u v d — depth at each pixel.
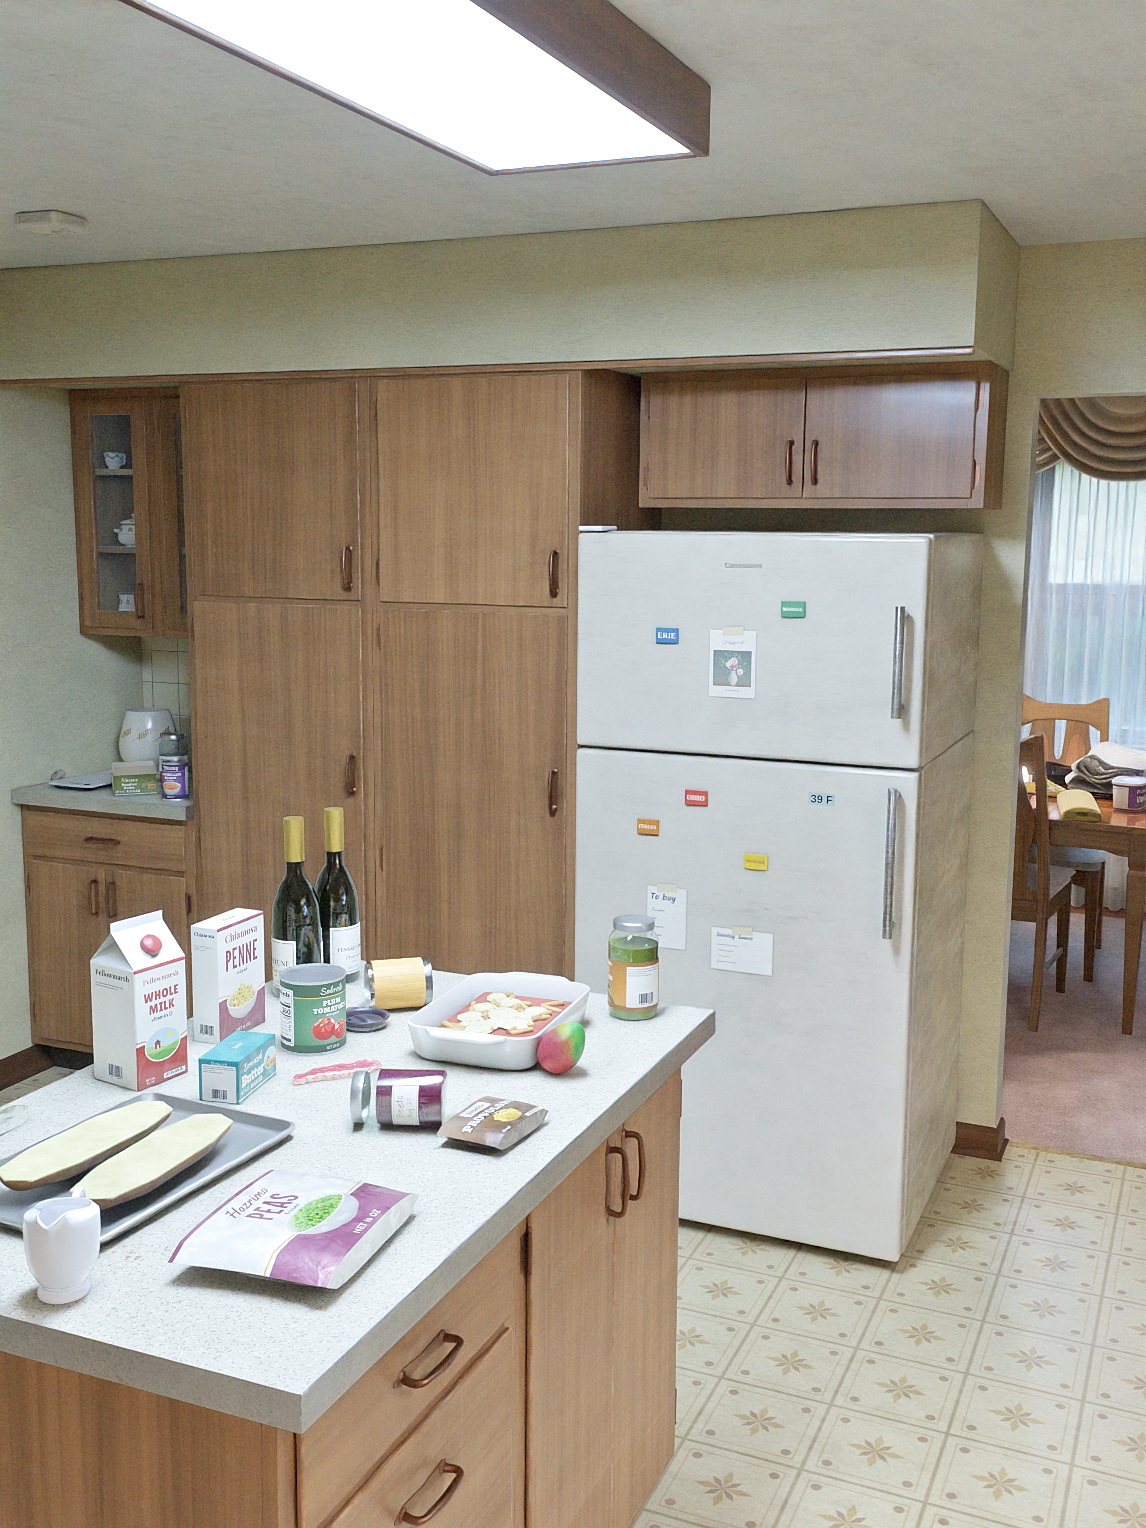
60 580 4.815
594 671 3.666
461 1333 1.879
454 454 3.953
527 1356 2.090
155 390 4.659
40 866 4.706
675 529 4.384
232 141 2.893
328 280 4.007
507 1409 2.023
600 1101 2.211
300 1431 1.480
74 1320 1.607
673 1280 2.636
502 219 3.604
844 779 3.457
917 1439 2.962
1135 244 3.810
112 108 2.675
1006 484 4.007
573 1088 2.260
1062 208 3.452
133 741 4.953
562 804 3.968
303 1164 1.990
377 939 4.266
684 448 4.008
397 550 4.059
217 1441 1.564
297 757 4.277
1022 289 3.927
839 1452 2.918
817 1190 3.621
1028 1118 4.546
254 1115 2.107
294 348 4.076
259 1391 1.492
